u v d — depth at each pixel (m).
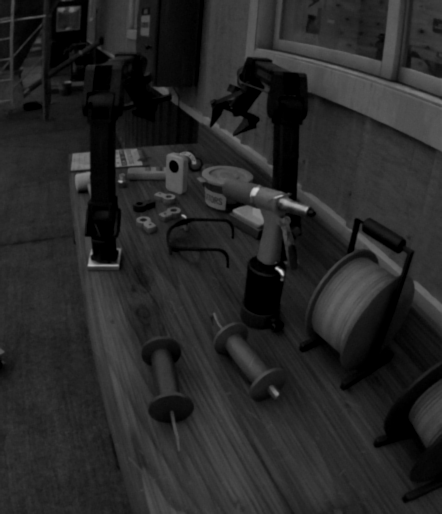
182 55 1.859
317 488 0.547
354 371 0.768
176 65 1.876
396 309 0.721
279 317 0.898
